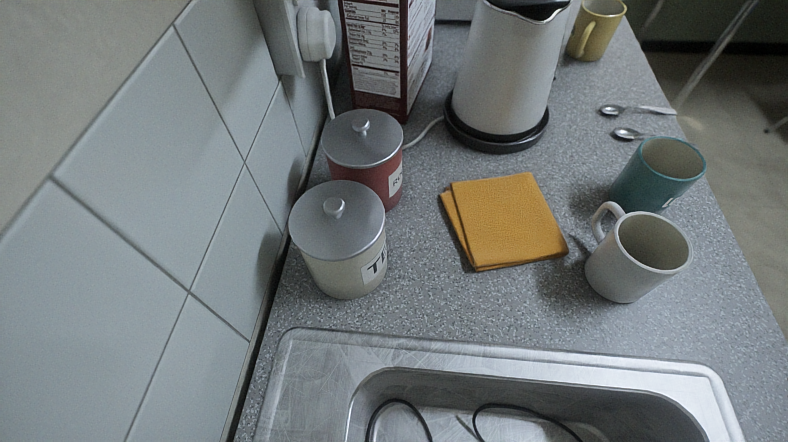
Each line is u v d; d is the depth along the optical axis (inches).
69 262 8.15
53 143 7.74
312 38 17.16
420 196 22.31
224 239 14.60
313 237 15.47
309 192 16.88
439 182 22.88
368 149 18.24
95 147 8.61
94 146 8.58
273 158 18.85
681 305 18.05
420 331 17.71
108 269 9.19
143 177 10.15
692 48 88.56
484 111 22.36
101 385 9.20
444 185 22.73
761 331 17.24
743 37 85.89
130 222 9.79
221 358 14.94
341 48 32.21
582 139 24.59
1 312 6.86
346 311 18.38
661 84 83.38
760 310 17.80
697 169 18.68
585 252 19.84
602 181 22.54
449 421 21.43
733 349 16.83
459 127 24.77
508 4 18.01
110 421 9.55
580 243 20.16
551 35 18.81
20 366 7.26
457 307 18.33
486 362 16.74
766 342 16.96
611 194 21.41
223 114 13.95
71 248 8.17
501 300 18.47
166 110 10.88
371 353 17.11
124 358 9.88
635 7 82.84
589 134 24.84
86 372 8.75
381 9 19.72
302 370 16.78
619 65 29.02
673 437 16.46
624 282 16.61
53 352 7.91
